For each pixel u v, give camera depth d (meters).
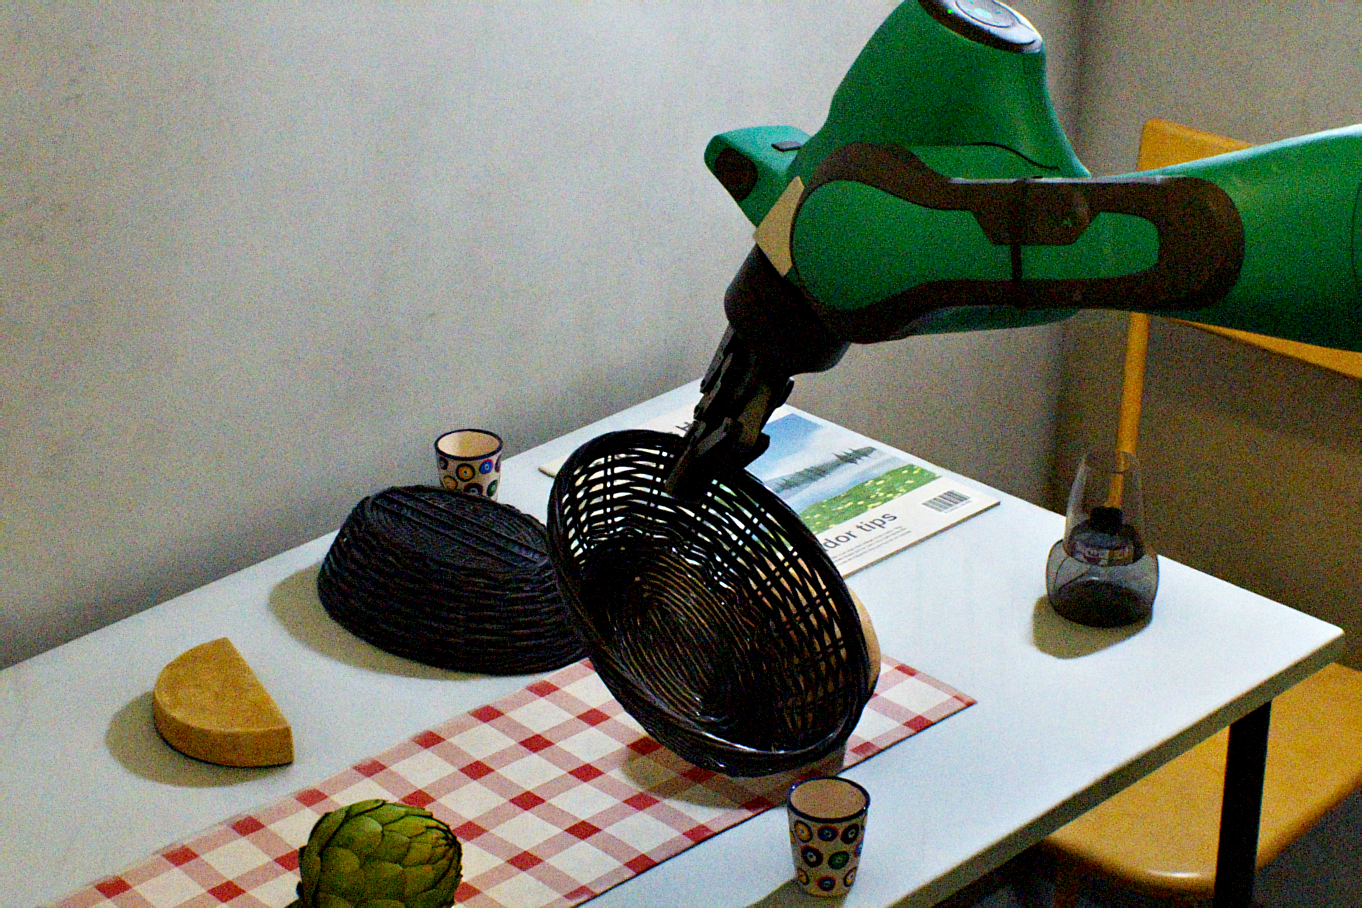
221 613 2.265
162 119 2.173
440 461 2.370
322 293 2.329
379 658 2.208
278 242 2.283
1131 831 2.530
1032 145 1.637
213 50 2.186
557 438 2.525
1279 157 1.472
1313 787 2.590
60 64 2.097
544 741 2.104
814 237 1.586
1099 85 2.907
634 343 2.594
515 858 1.978
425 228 2.384
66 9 2.087
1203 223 1.462
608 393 2.590
